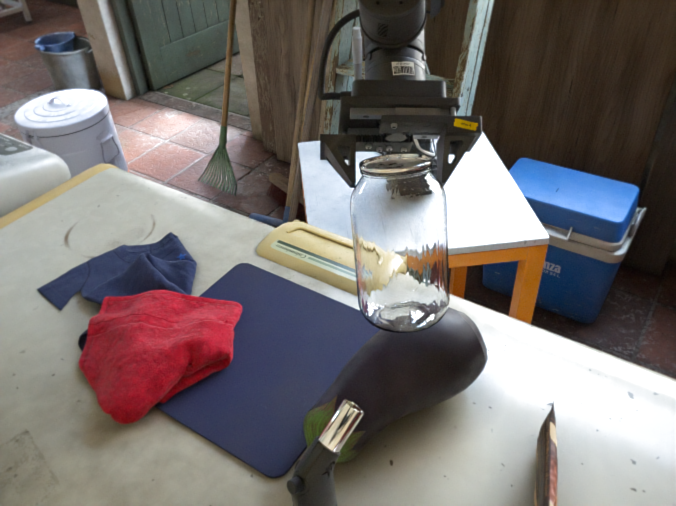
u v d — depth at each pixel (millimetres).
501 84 2139
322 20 1807
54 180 1186
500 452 636
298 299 826
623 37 1848
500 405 682
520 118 2163
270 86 2742
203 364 711
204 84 3654
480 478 614
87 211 1029
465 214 1170
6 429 691
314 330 780
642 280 2133
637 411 667
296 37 2479
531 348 745
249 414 684
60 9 4989
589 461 623
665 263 2107
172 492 620
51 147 1987
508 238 1106
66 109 2017
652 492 594
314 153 1382
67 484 633
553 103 2070
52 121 1965
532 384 702
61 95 2110
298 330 781
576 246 1812
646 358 1863
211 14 3734
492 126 2240
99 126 2037
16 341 798
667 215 2024
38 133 1957
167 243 933
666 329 1950
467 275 2200
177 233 967
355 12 585
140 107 3445
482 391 698
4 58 4175
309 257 893
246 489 618
